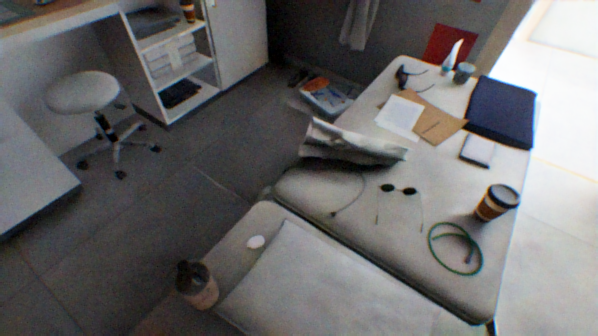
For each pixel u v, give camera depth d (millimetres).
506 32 1510
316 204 865
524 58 2763
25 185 1314
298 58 2471
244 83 2362
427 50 1785
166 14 1644
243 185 1679
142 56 1625
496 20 1514
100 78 1467
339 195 883
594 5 2573
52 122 1667
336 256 677
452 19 1627
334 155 922
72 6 1142
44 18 1087
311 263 658
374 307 602
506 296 1308
